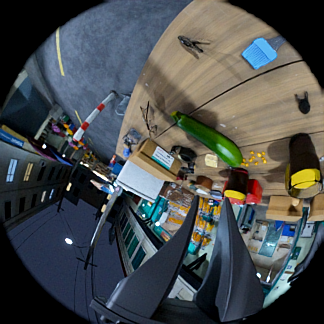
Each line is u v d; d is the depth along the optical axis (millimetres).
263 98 102
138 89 214
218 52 81
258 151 204
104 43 496
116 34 403
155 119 299
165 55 118
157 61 133
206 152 331
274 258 2307
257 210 3122
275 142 150
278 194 286
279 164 183
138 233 7006
